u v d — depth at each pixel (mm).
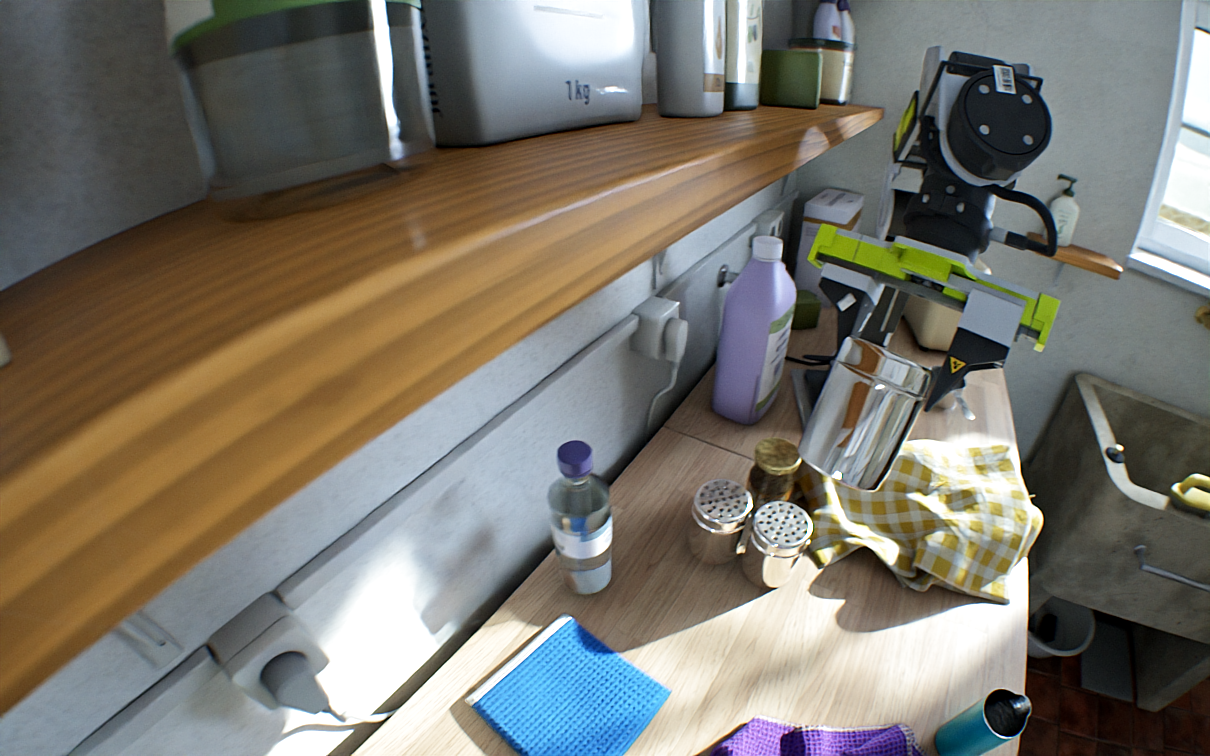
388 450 361
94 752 153
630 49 240
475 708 400
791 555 470
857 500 594
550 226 97
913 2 833
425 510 415
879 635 437
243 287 69
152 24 142
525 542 581
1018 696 273
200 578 240
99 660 176
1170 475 784
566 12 198
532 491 561
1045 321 221
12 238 120
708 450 722
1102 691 792
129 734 179
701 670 435
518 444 510
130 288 79
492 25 170
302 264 75
